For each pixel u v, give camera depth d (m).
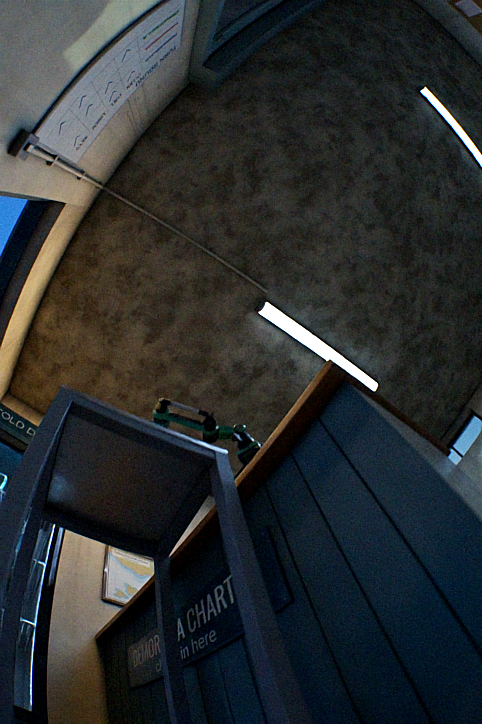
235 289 2.367
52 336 2.198
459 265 2.657
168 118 1.807
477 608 0.275
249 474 0.853
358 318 2.639
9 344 1.783
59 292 2.100
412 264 2.560
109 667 0.957
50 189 1.133
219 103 1.827
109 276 2.148
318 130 2.022
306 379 2.742
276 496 0.792
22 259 1.487
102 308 2.216
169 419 1.186
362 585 0.462
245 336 2.509
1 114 0.461
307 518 0.667
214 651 0.613
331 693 0.343
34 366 2.240
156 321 2.335
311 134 2.028
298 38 1.648
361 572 0.481
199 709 0.497
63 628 1.061
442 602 0.328
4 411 1.316
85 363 2.328
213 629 0.664
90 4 0.334
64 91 0.645
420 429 0.932
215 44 1.216
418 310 2.731
